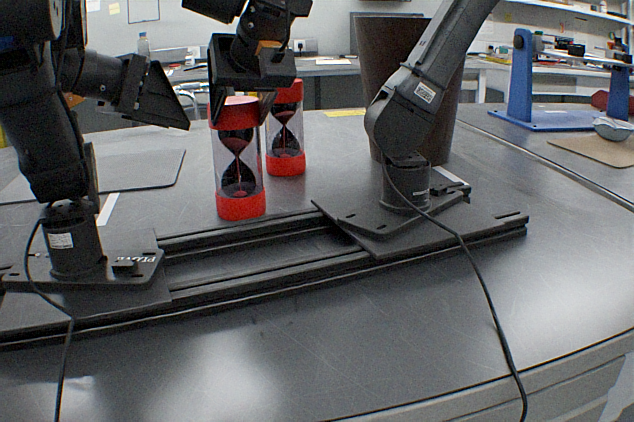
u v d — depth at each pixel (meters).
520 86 1.276
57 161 0.387
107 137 1.254
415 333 0.449
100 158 1.037
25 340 0.405
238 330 0.459
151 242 0.557
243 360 0.417
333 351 0.428
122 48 3.169
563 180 0.852
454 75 0.855
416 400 0.366
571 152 1.037
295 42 3.432
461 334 0.444
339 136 1.161
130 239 0.565
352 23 3.457
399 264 0.557
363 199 0.673
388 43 0.820
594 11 3.711
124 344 0.432
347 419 0.353
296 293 0.513
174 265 0.580
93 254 0.466
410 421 0.368
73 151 0.397
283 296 0.508
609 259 0.562
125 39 3.150
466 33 0.528
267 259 0.593
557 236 0.632
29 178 0.389
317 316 0.480
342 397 0.372
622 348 0.424
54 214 0.443
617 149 1.064
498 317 0.465
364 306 0.495
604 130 1.130
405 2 3.555
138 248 0.542
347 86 3.733
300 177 0.881
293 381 0.391
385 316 0.477
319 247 0.621
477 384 0.379
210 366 0.408
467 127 1.296
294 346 0.436
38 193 0.424
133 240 0.562
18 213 0.749
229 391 0.379
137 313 0.447
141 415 0.346
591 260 0.563
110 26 3.083
